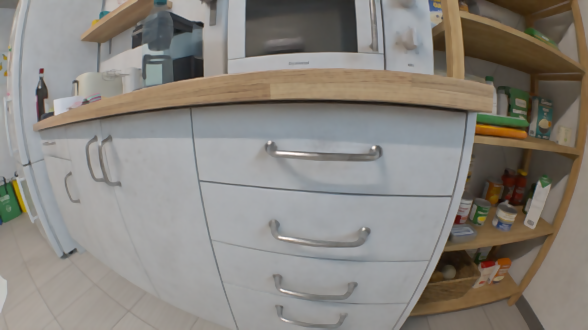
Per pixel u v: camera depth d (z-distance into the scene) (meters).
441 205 0.277
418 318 0.598
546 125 0.391
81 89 0.630
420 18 0.313
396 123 0.266
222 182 0.357
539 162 0.494
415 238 0.302
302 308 0.408
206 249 0.419
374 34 0.314
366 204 0.307
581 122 0.218
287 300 0.409
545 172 0.451
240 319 0.484
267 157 0.324
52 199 0.724
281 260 0.375
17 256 0.524
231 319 0.497
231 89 0.266
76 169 0.521
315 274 0.367
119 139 0.403
